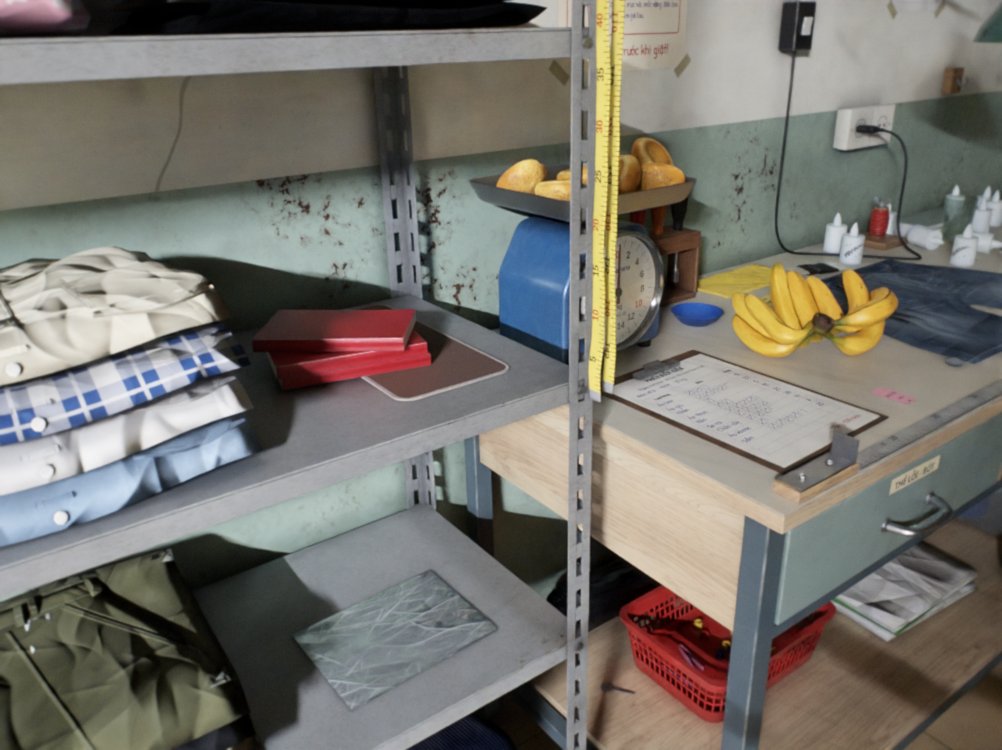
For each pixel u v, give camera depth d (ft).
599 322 2.931
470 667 3.466
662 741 4.530
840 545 3.350
